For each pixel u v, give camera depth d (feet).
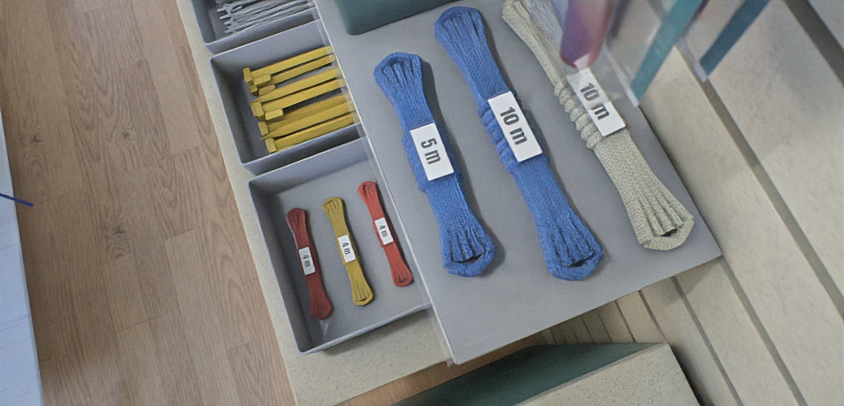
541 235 1.379
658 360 1.823
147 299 4.869
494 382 2.832
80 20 5.762
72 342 4.774
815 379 1.265
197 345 4.740
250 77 2.502
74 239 5.050
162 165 5.248
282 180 2.322
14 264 4.213
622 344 2.264
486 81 1.501
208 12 2.717
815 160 1.025
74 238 5.053
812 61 0.950
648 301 2.036
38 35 5.719
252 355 4.704
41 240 5.055
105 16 5.769
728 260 1.428
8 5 5.841
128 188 5.186
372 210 2.349
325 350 2.237
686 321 1.795
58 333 4.800
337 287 2.300
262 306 4.826
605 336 2.717
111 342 4.765
